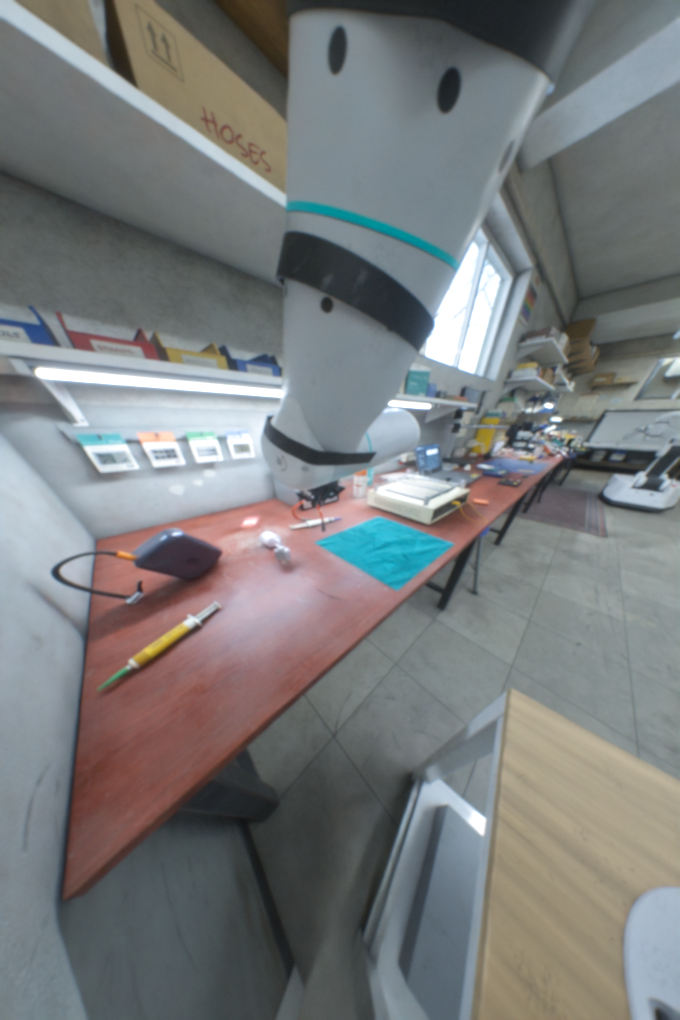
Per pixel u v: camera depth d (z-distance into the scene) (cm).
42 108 26.8
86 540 53.5
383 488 82.9
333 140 8.4
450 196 9.3
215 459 67.3
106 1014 14.5
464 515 72.8
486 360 185.8
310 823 53.9
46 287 40.0
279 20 40.8
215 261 52.4
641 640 99.6
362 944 35.8
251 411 71.7
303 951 40.9
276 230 43.8
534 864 15.7
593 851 16.2
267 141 36.0
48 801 17.8
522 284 158.5
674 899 14.3
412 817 47.7
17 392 42.5
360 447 24.7
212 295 54.5
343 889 46.3
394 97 7.4
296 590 42.2
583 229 158.7
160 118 27.9
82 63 23.7
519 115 8.3
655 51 70.1
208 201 38.1
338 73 7.4
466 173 8.9
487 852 17.2
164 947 20.1
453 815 43.2
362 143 8.2
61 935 14.5
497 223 118.5
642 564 152.7
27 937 13.1
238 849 42.6
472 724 33.0
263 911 39.2
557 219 146.6
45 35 22.1
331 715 73.5
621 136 106.8
